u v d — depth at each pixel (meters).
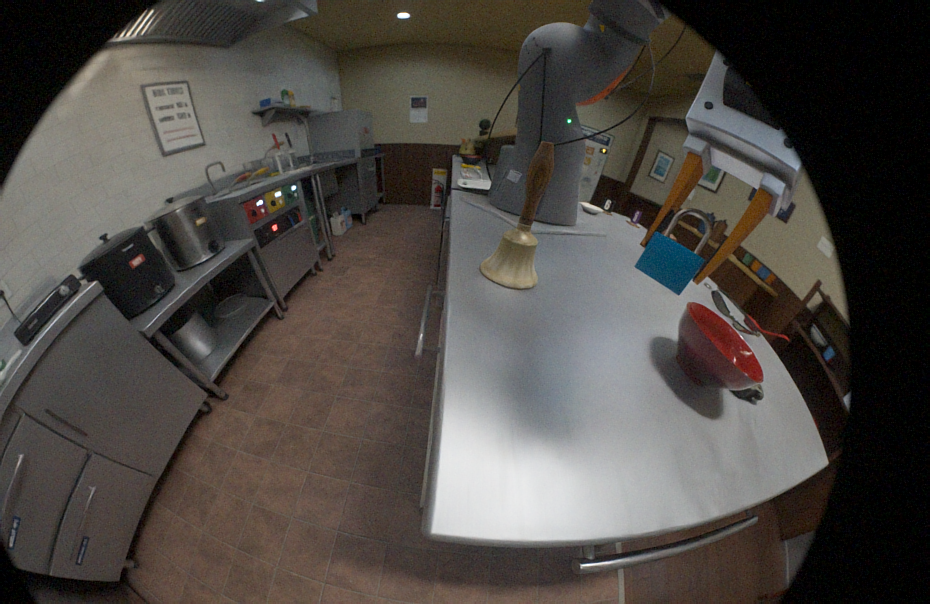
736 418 0.132
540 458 0.131
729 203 0.878
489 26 1.052
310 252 1.693
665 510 0.098
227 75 0.801
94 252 0.428
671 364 0.182
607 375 0.173
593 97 0.249
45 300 0.265
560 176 0.364
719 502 0.089
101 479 0.428
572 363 0.182
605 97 0.260
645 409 0.150
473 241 0.350
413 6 0.834
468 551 0.698
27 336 0.216
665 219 0.092
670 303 0.268
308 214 1.650
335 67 1.840
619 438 0.136
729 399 0.148
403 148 2.822
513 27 0.981
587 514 0.107
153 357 0.663
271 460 0.902
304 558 0.669
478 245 0.339
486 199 0.546
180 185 0.936
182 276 0.844
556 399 0.159
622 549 0.626
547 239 0.384
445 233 1.051
